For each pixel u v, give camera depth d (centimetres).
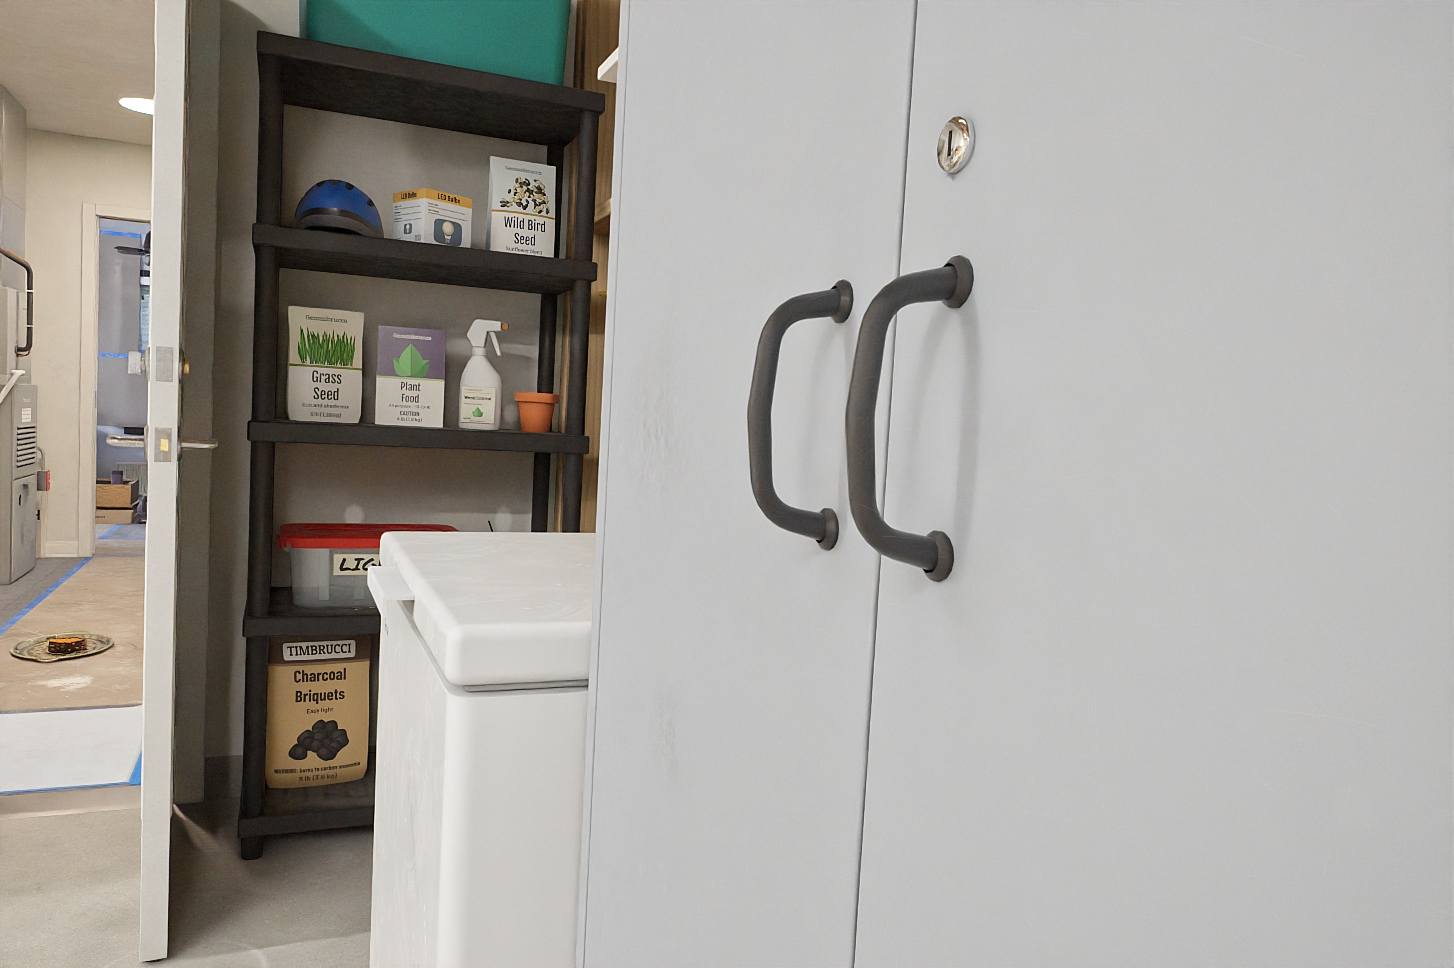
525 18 240.0
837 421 49.6
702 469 65.4
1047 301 36.1
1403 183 24.6
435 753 99.3
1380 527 25.0
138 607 486.2
